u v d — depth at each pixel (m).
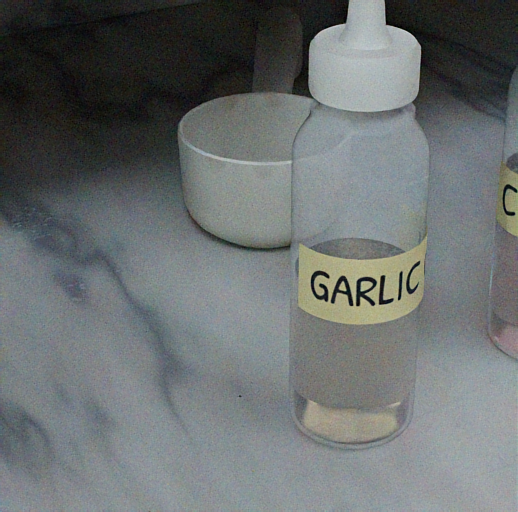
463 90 0.687
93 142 0.633
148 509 0.404
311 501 0.407
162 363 0.472
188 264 0.533
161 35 0.757
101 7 0.773
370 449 0.429
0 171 0.606
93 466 0.422
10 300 0.509
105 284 0.519
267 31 0.626
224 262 0.534
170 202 0.579
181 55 0.730
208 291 0.515
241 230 0.527
